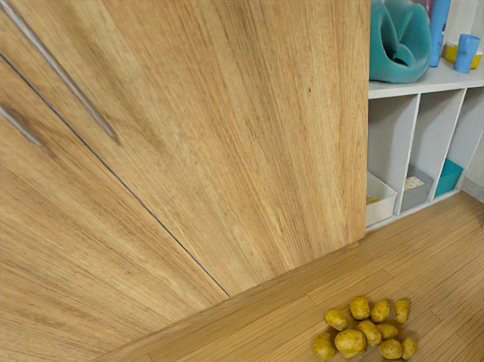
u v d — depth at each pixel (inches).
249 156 16.06
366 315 26.54
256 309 26.86
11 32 8.45
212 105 13.13
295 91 15.16
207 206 16.55
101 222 13.56
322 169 20.34
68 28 9.06
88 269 14.71
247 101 13.97
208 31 11.25
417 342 27.69
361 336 21.69
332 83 16.20
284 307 27.54
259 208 19.14
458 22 31.19
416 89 24.38
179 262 18.03
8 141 9.90
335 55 15.19
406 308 26.74
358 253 34.00
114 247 14.77
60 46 9.20
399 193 35.56
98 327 17.54
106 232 14.02
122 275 16.15
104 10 9.26
